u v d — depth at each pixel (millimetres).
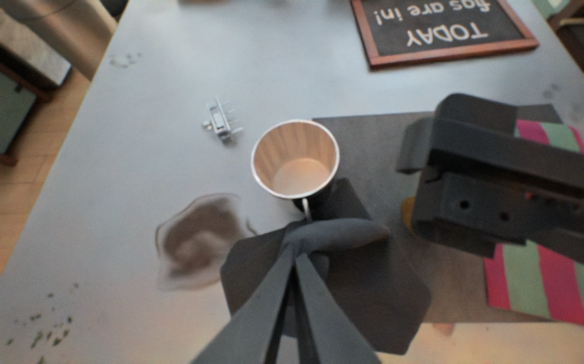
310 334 61
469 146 64
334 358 52
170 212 248
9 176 1390
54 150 1445
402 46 316
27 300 222
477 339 184
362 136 266
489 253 78
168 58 351
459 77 294
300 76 316
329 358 52
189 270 222
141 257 231
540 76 285
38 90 1551
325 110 289
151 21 394
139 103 317
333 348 54
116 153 286
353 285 194
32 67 1439
